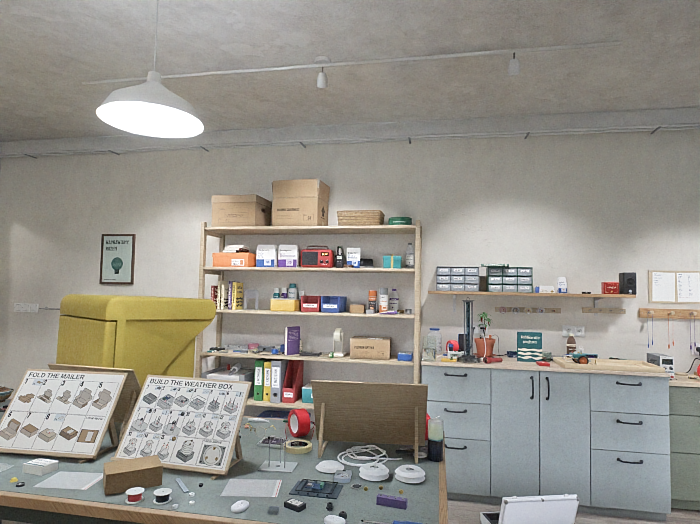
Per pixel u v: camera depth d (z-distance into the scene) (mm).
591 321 3500
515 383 3019
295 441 1868
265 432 1961
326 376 3851
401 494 1437
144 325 2755
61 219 4426
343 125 3856
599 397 2921
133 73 3026
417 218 3791
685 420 3000
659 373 2859
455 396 3084
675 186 3446
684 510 2997
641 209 3481
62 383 1833
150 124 2083
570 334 3452
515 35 2494
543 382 2987
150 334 2780
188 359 2976
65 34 2574
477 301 3664
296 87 3185
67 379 1841
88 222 4369
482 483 3021
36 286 4435
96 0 2263
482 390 3055
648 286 3441
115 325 2619
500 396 3031
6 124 4034
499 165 3694
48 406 1782
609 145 3549
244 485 1480
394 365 3751
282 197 3666
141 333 2740
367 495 1425
